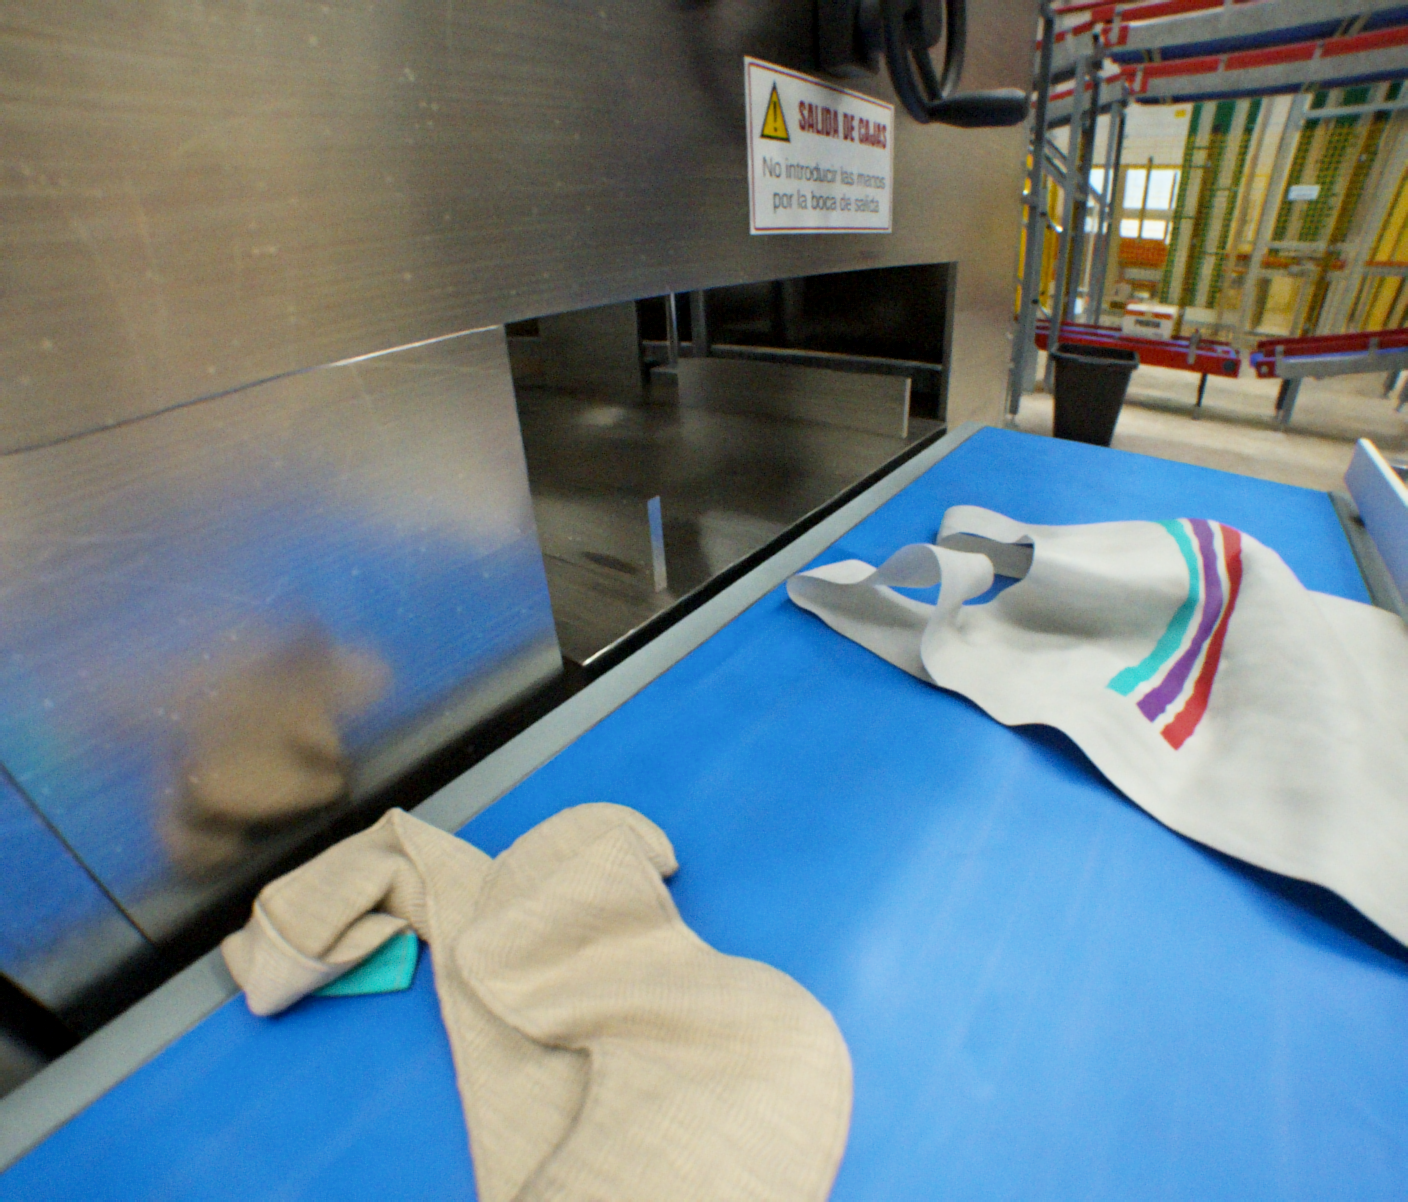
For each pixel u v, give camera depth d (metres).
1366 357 3.039
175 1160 0.173
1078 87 3.232
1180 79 3.962
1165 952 0.220
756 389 0.871
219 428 0.216
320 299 0.231
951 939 0.238
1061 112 4.496
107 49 0.158
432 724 0.334
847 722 0.353
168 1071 0.196
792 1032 0.204
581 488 0.480
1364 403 4.171
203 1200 0.165
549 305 0.319
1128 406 3.987
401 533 0.291
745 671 0.398
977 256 0.795
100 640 0.200
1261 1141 0.164
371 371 0.258
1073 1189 0.160
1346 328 6.373
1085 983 0.215
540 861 0.277
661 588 0.482
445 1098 0.194
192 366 0.202
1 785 0.184
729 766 0.330
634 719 0.365
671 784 0.321
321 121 0.208
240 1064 0.200
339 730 0.290
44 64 0.150
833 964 0.234
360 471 0.267
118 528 0.197
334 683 0.283
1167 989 0.208
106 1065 0.201
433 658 0.324
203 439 0.212
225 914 0.260
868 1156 0.175
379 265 0.245
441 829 0.305
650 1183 0.159
